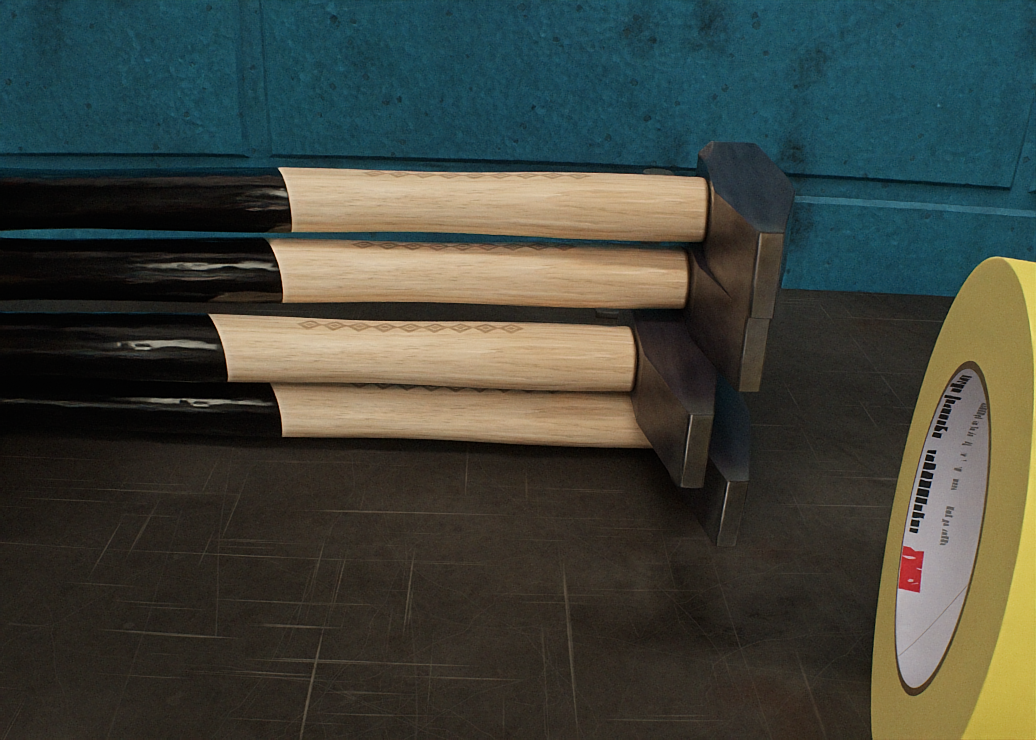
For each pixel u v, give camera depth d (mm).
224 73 489
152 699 239
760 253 261
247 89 496
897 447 367
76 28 476
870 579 294
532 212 314
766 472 348
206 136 506
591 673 255
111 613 267
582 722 239
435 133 507
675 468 291
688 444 282
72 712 234
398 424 343
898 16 474
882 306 499
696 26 478
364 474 338
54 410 341
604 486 337
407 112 501
